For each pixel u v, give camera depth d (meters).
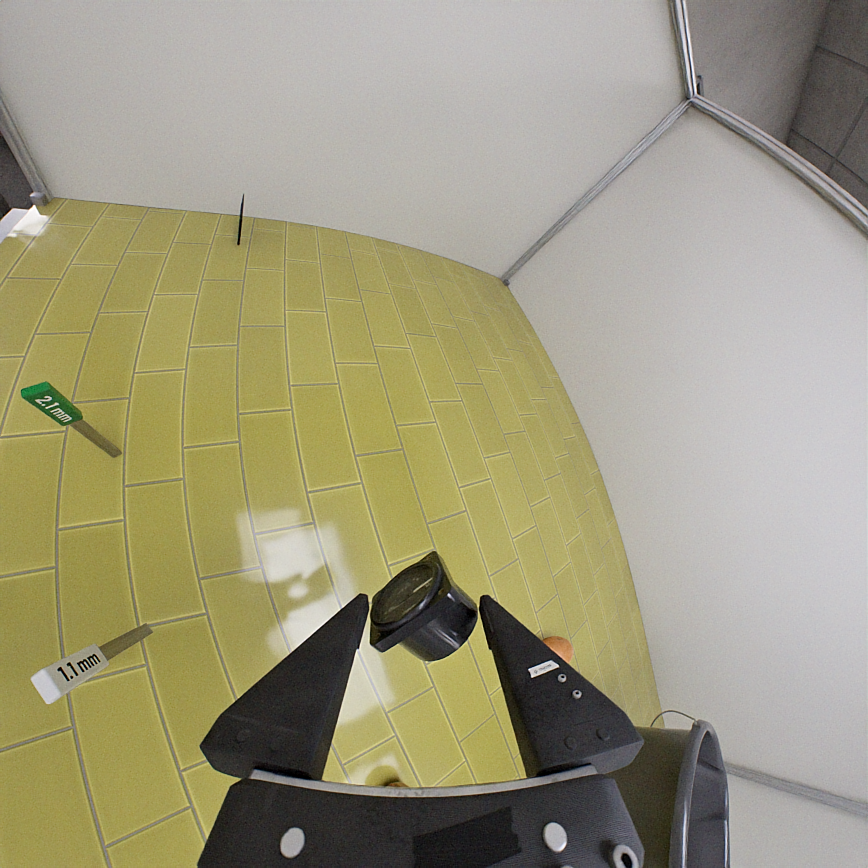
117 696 0.125
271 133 0.312
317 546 0.316
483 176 0.540
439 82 0.308
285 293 0.432
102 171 0.224
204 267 0.353
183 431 0.268
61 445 0.170
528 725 0.065
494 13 0.210
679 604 0.550
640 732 0.284
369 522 0.366
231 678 0.192
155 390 0.259
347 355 0.454
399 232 0.662
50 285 0.191
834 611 0.259
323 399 0.400
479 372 0.626
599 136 0.439
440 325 0.624
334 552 0.324
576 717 0.064
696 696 0.461
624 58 0.269
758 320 0.375
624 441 0.705
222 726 0.052
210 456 0.280
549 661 0.095
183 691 0.160
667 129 0.395
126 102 0.172
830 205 0.217
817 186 0.221
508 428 0.601
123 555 0.181
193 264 0.342
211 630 0.205
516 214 0.682
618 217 0.584
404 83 0.299
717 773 0.222
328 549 0.322
